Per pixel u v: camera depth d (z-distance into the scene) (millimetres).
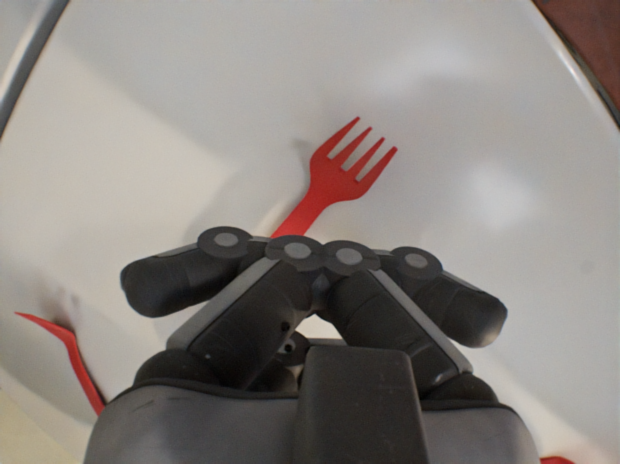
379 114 184
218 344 91
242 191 219
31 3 201
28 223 276
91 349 318
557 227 184
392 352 60
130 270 112
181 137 214
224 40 187
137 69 204
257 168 211
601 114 158
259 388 127
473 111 173
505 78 163
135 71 204
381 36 169
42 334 332
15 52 218
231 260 119
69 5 197
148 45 196
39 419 417
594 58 827
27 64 232
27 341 346
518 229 190
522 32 153
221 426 69
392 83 177
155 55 198
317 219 215
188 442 66
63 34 205
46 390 377
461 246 201
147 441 66
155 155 223
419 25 163
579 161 169
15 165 256
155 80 204
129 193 239
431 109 177
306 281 117
